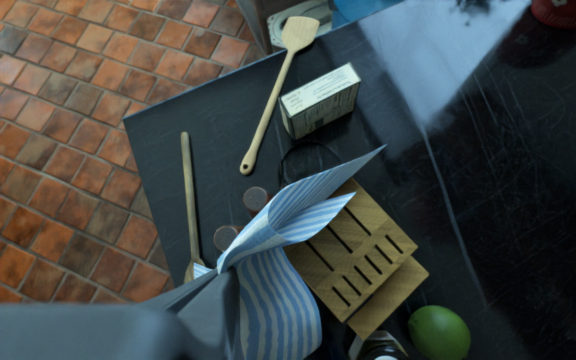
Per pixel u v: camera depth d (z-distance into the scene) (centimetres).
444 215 46.2
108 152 149.9
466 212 46.0
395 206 47.0
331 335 43.2
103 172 147.3
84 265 136.9
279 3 105.8
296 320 23.3
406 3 56.0
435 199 46.8
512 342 41.4
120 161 148.2
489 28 53.5
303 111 42.7
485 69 51.6
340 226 32.6
